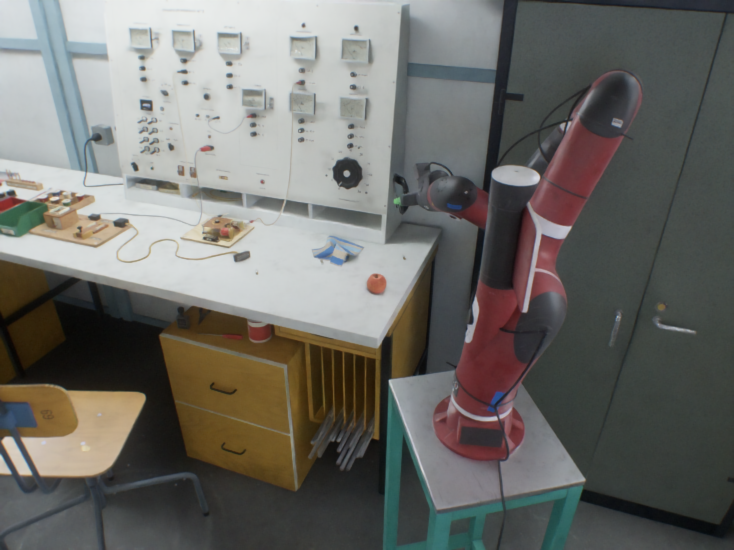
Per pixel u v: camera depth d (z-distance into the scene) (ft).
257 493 7.126
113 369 9.192
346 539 6.579
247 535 6.599
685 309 5.405
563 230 3.808
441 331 8.169
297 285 5.954
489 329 3.521
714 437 5.974
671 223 5.063
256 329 6.345
